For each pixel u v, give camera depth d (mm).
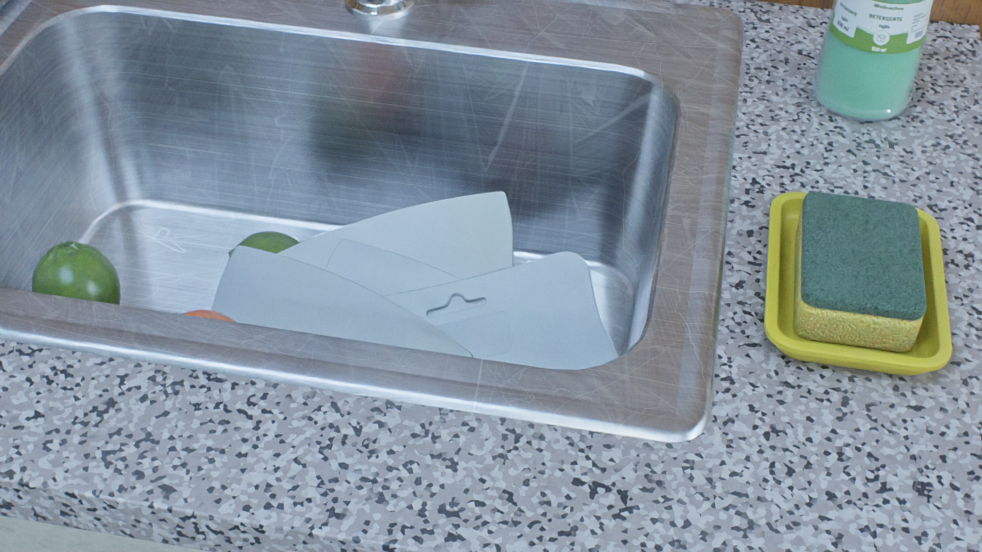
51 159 969
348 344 700
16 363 687
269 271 916
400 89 957
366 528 611
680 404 671
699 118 867
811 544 610
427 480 634
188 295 980
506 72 932
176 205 1058
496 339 865
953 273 758
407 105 964
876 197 811
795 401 679
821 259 709
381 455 645
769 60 928
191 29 959
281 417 662
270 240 937
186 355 688
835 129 865
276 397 673
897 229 730
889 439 660
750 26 963
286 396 673
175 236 1032
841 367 698
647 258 898
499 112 953
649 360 696
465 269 890
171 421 659
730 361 700
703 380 683
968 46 949
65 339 696
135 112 1012
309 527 611
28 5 958
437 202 905
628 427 658
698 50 932
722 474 641
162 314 714
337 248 911
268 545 622
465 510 621
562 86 931
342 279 897
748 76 912
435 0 977
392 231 908
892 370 688
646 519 619
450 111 960
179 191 1052
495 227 892
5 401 666
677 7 974
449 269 893
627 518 619
